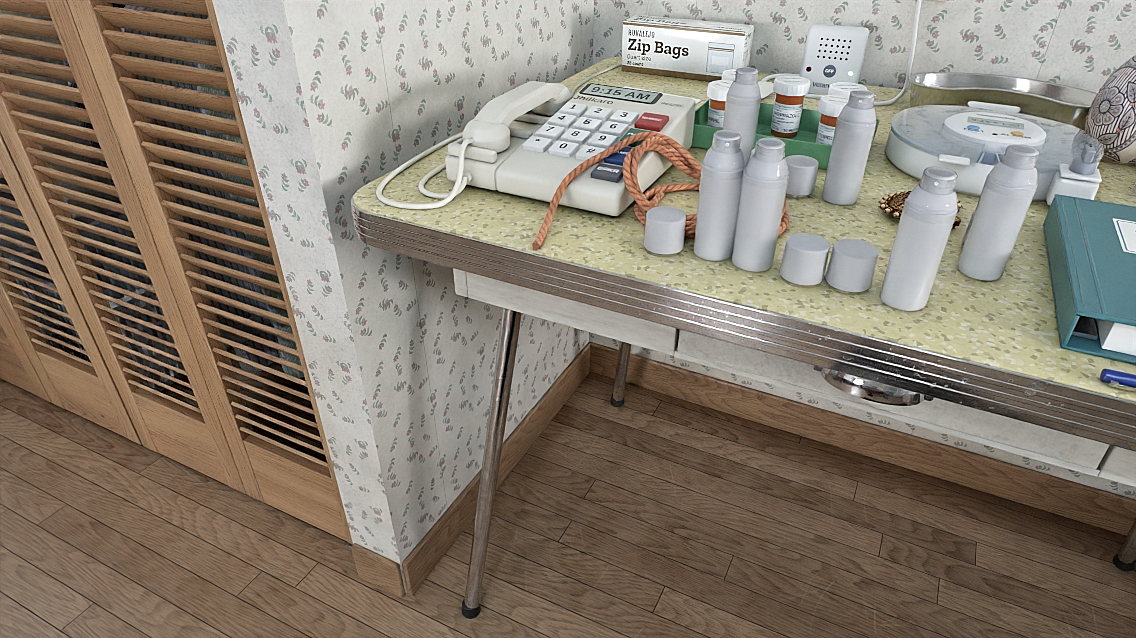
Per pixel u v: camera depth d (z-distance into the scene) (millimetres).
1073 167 709
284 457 1226
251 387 1161
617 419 1571
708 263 637
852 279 585
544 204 740
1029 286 605
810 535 1308
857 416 1452
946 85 1022
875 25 1091
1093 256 581
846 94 834
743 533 1311
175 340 1187
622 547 1284
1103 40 978
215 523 1327
